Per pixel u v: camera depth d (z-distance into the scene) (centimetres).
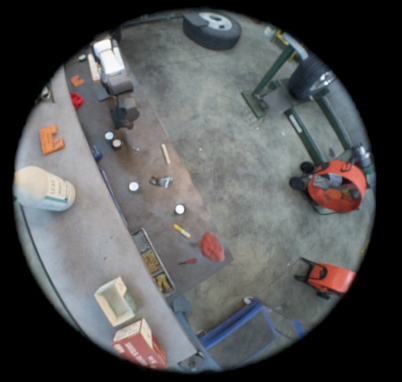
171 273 81.8
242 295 171.7
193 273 84.2
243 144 207.3
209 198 184.1
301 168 217.6
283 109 219.3
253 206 194.2
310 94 214.7
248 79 232.8
